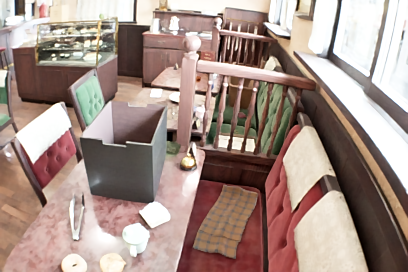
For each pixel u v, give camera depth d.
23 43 2.776
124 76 4.265
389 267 0.421
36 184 1.137
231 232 1.180
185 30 3.739
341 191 0.797
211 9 3.549
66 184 1.044
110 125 1.189
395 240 0.424
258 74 1.210
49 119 1.281
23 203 1.622
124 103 1.158
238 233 1.175
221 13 3.531
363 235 0.585
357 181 0.697
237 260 1.050
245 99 2.399
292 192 1.000
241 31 3.626
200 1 3.505
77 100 1.664
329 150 0.972
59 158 1.333
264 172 1.507
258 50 3.735
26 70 2.848
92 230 0.858
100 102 2.039
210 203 1.357
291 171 1.074
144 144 0.874
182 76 1.266
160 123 1.012
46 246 0.746
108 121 1.154
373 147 0.462
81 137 0.870
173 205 1.031
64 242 0.782
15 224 1.434
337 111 0.952
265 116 1.330
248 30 3.601
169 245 0.855
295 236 0.827
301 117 1.211
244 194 1.425
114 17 2.818
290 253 0.809
